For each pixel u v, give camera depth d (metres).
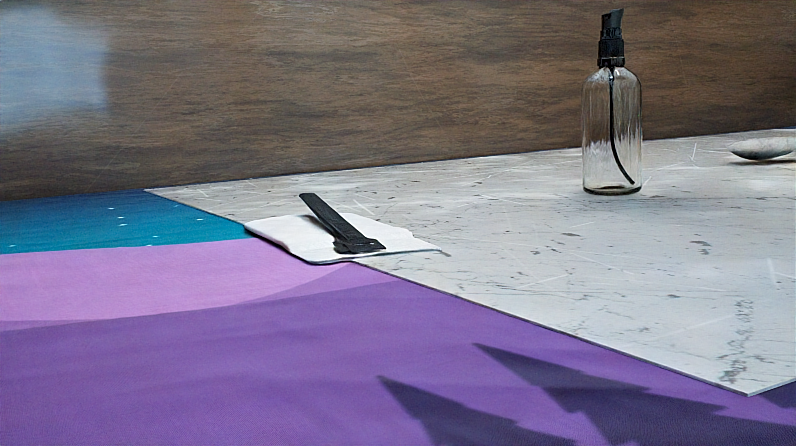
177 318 0.327
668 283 0.340
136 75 0.879
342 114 1.008
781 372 0.230
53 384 0.254
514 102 1.141
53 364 0.275
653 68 1.270
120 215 0.665
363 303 0.337
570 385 0.231
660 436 0.195
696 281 0.341
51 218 0.668
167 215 0.650
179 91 0.904
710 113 1.348
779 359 0.241
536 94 1.159
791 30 1.431
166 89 0.897
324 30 0.984
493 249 0.434
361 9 1.006
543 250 0.424
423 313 0.316
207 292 0.371
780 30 1.415
